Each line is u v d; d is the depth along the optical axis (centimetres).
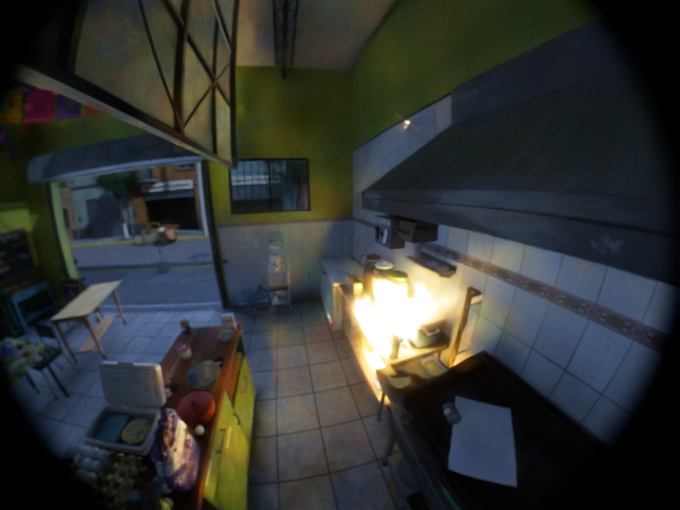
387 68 201.8
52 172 197.1
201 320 305.8
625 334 39.2
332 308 278.2
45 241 239.0
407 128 183.3
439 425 77.2
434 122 146.3
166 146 242.9
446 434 72.0
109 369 59.8
